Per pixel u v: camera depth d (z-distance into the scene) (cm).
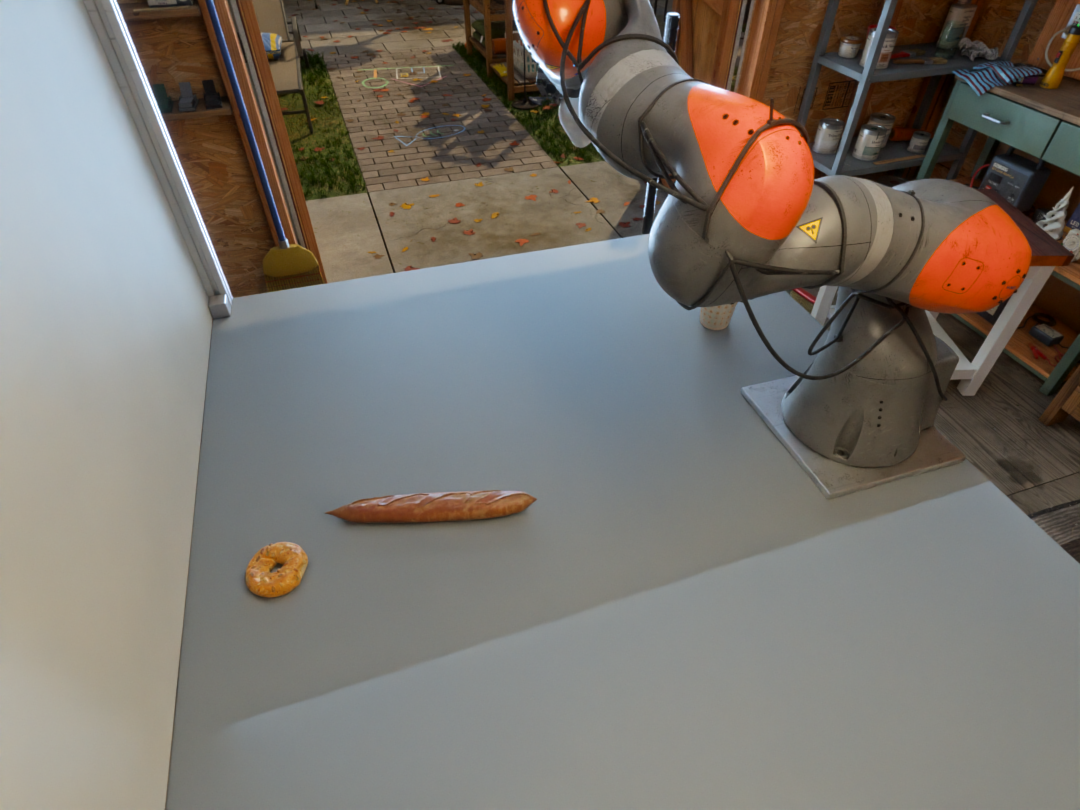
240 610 90.9
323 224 344.8
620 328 141.2
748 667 85.5
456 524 102.1
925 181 90.3
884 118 288.6
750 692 83.1
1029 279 213.4
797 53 276.8
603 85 75.5
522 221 349.2
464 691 82.8
